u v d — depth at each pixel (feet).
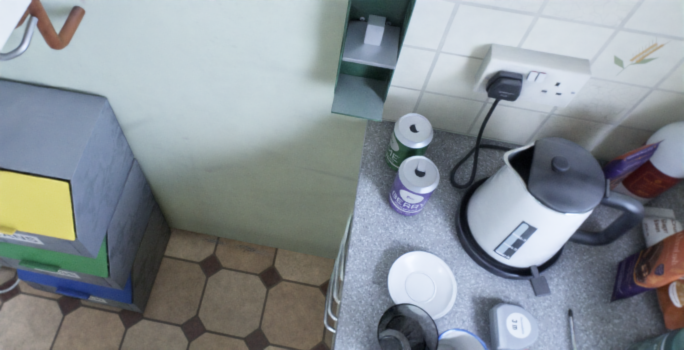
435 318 2.778
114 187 4.218
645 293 2.963
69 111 3.734
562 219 2.467
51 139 3.616
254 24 2.923
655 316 2.901
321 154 4.013
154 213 5.295
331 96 3.360
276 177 4.488
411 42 2.814
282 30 2.923
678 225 2.984
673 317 2.810
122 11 3.035
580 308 2.905
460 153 3.362
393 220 3.115
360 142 3.764
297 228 5.392
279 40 2.998
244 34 3.009
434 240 3.064
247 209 5.209
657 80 2.718
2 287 5.675
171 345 5.459
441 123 3.385
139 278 5.227
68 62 3.585
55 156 3.553
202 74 3.416
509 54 2.676
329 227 5.212
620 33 2.505
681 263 2.445
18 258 4.494
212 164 4.504
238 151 4.218
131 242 4.818
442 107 3.241
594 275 3.002
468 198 3.148
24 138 3.611
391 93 3.217
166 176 4.895
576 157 2.540
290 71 3.220
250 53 3.144
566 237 2.658
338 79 3.102
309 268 5.923
